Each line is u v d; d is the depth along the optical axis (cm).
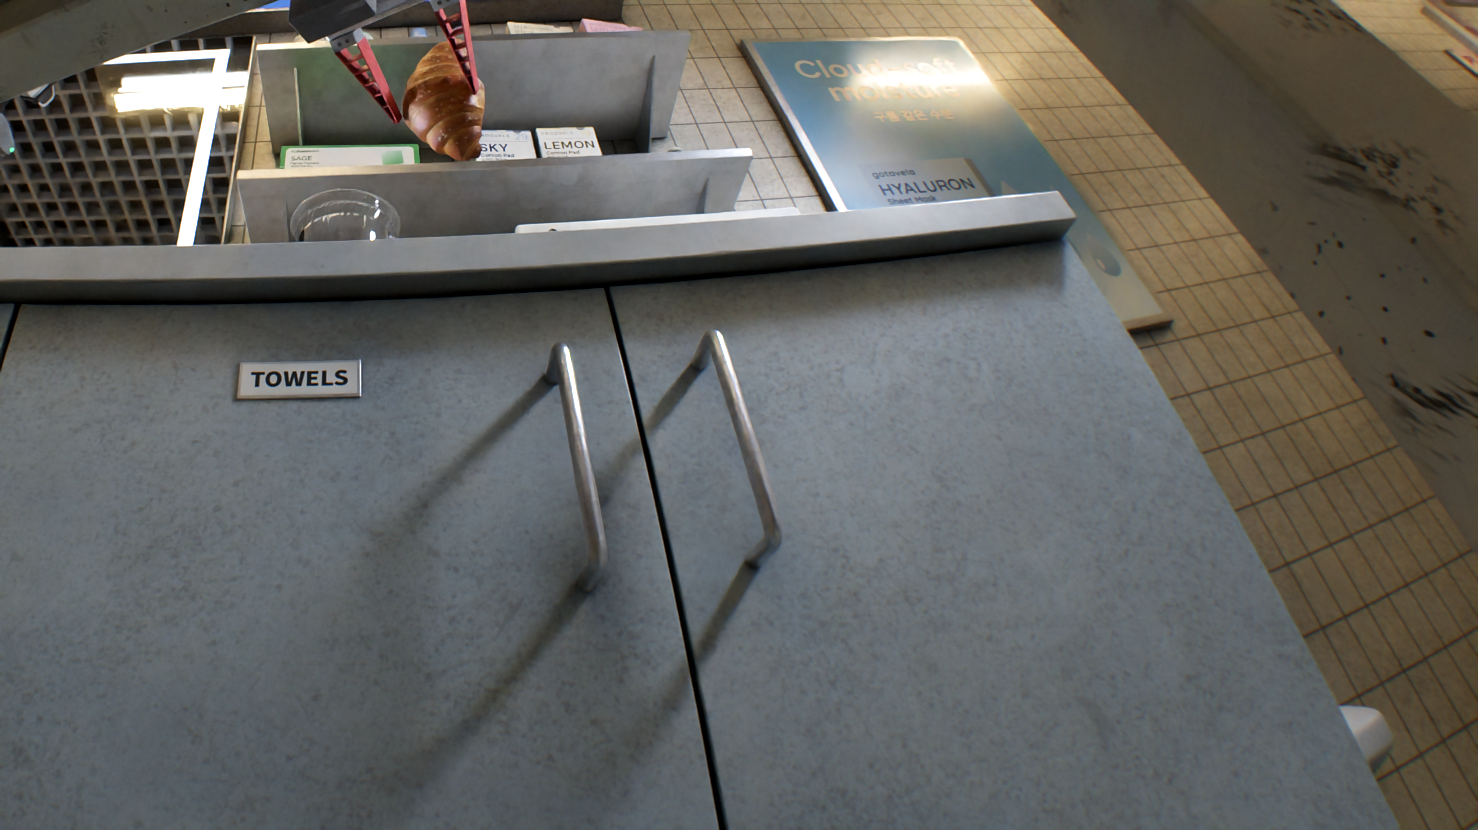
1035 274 49.8
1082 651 30.6
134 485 42.6
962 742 28.8
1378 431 84.2
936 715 30.0
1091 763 26.4
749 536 38.7
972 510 37.8
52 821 28.9
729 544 38.5
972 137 143.0
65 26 26.9
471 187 114.0
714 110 155.4
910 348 46.5
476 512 41.1
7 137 92.6
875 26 176.3
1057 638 31.5
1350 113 7.8
